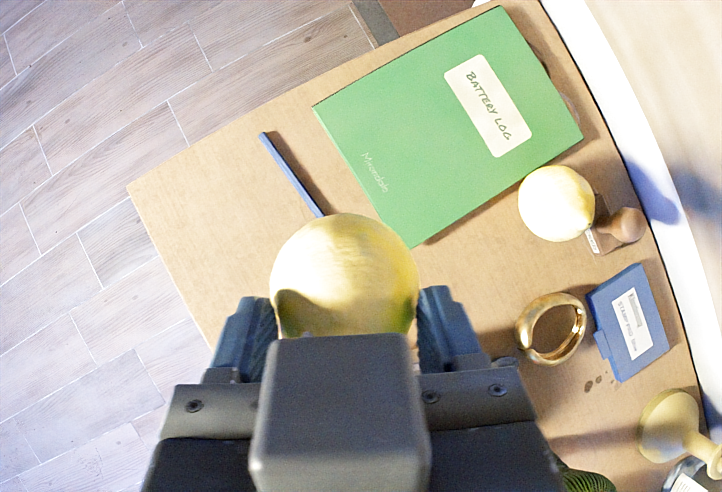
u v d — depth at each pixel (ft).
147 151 4.026
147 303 4.126
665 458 1.345
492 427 0.328
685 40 0.817
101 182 4.028
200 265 1.320
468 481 0.287
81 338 4.126
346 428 0.254
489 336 1.365
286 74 4.024
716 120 0.851
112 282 4.099
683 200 1.106
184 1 3.929
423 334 0.545
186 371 4.184
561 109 1.278
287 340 0.327
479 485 0.283
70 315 4.108
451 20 1.293
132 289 4.111
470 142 1.276
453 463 0.302
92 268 4.085
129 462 4.232
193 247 1.316
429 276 1.346
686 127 0.963
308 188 1.316
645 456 1.389
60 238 4.048
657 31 0.886
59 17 3.877
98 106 3.973
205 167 1.300
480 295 1.355
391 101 1.261
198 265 1.320
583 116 1.328
